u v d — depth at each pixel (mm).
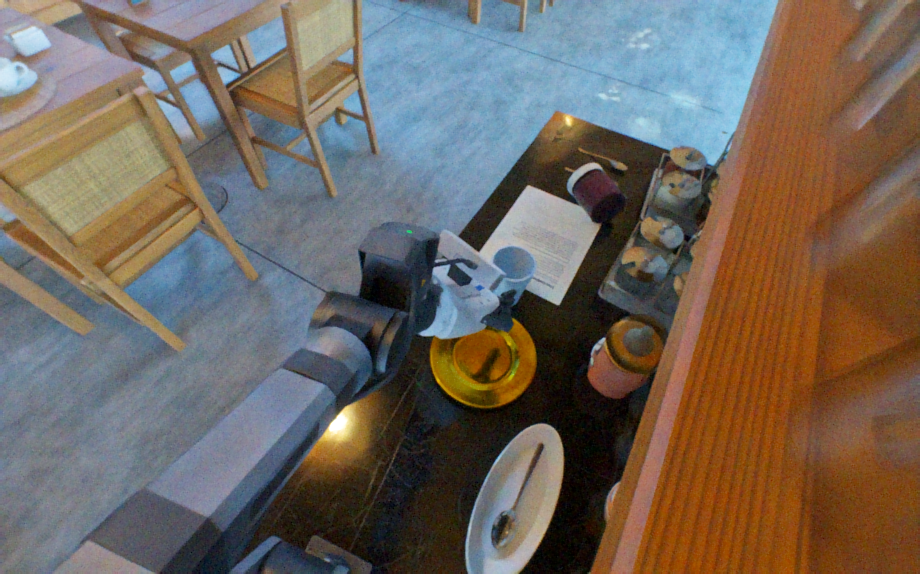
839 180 214
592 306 707
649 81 2796
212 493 196
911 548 122
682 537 121
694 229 812
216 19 1548
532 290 721
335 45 1696
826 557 120
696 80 2822
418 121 2464
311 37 1551
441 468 555
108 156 1092
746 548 120
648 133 2467
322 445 567
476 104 2581
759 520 124
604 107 2606
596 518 527
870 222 197
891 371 154
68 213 1077
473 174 2215
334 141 2335
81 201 1091
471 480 548
